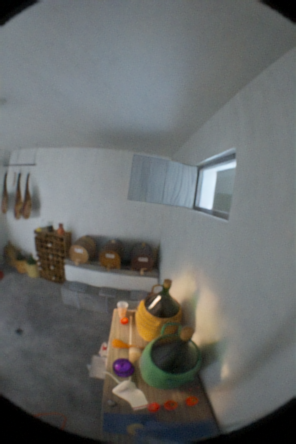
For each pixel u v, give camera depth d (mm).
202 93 604
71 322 1310
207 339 518
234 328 384
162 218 2299
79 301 1619
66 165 2042
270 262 337
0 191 1756
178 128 1150
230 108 594
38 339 815
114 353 549
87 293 1630
